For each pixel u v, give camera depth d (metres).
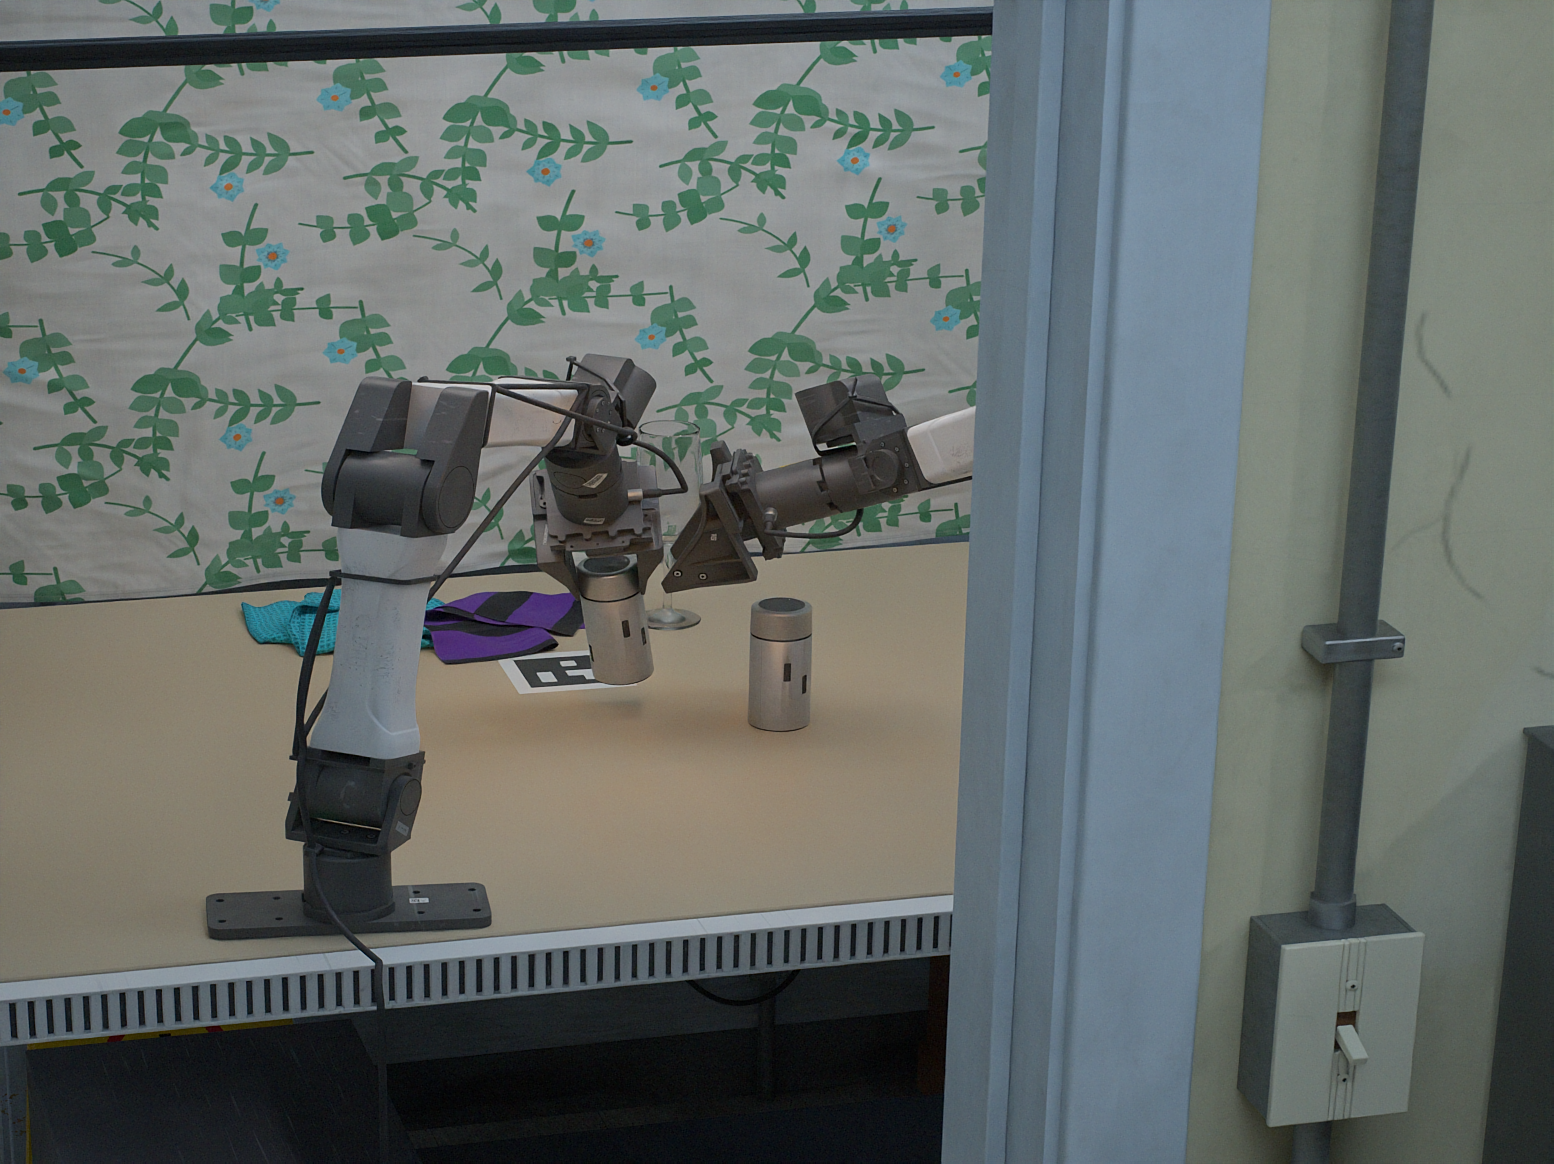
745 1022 4.605
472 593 3.821
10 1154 4.423
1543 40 1.864
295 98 3.652
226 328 3.717
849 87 3.773
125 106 3.600
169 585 3.797
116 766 3.391
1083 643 1.928
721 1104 4.620
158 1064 3.740
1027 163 1.883
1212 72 1.812
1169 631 1.926
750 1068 4.627
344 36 2.764
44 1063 3.738
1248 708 1.970
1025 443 1.932
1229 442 1.892
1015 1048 2.068
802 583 3.864
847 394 3.349
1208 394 1.879
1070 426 1.898
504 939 3.078
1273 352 1.893
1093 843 1.963
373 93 3.666
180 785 3.354
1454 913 2.053
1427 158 1.873
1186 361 1.869
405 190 3.707
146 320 3.685
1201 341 1.866
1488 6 1.849
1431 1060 2.087
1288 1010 1.995
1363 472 1.906
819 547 3.958
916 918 3.139
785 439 3.903
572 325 3.804
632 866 3.209
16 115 3.586
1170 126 1.818
